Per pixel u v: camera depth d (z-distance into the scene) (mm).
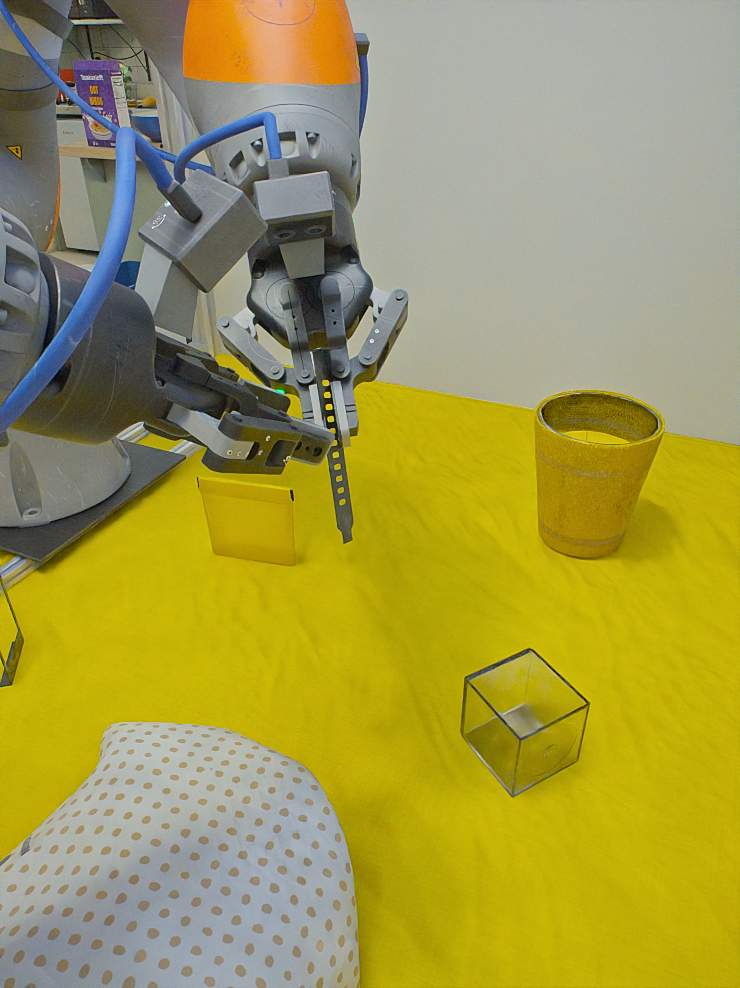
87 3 4375
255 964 430
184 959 419
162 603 856
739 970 515
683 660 768
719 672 753
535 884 569
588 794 635
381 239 1246
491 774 654
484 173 1121
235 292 1429
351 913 493
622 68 979
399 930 541
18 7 685
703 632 803
